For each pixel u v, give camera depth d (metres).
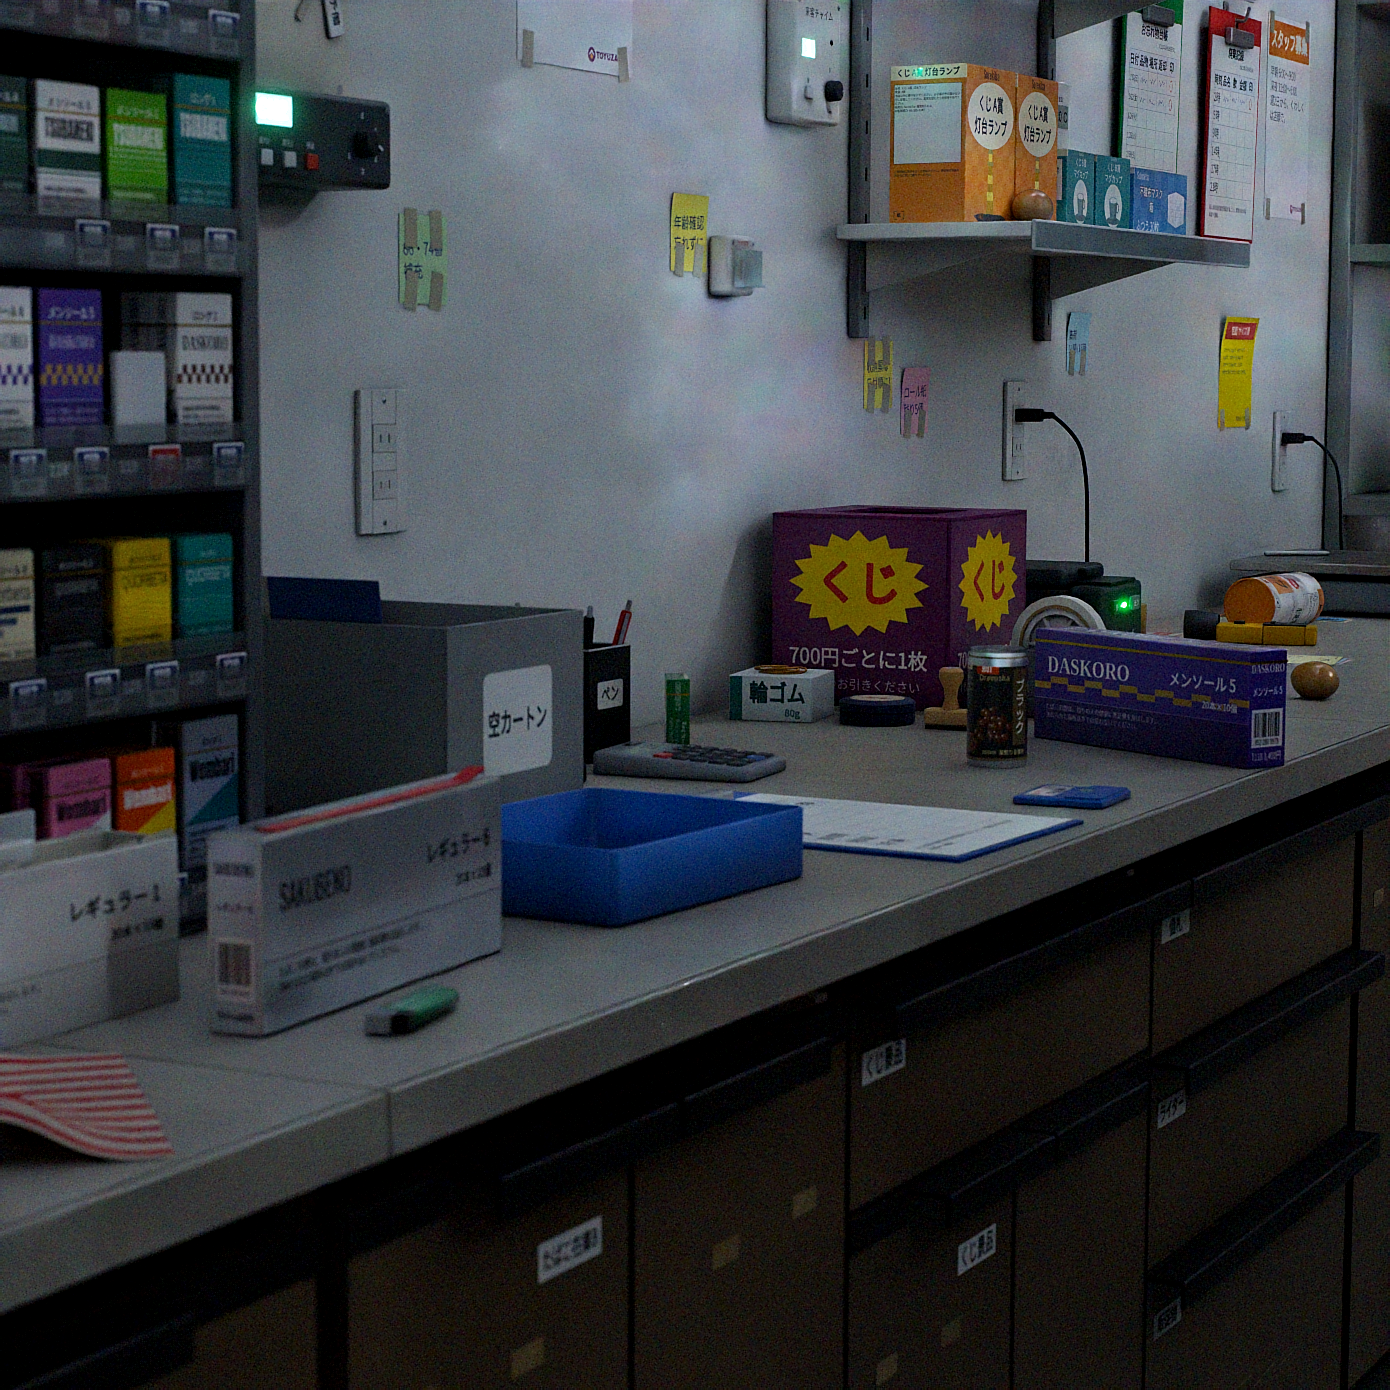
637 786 2.641
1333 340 4.997
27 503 2.064
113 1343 1.367
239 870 1.654
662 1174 1.876
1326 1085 3.099
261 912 1.651
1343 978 3.010
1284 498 4.855
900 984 2.159
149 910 1.729
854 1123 2.115
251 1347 1.513
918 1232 2.221
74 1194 1.349
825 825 2.396
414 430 2.692
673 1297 1.897
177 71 1.975
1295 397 4.876
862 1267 2.140
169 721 1.951
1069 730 2.953
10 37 1.871
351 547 2.618
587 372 2.947
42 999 1.652
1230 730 2.778
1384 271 5.271
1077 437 4.067
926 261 3.398
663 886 2.024
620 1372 1.843
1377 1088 3.264
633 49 2.990
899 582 3.176
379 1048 1.637
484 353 2.785
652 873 2.012
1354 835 3.138
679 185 3.085
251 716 1.999
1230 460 4.616
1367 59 5.118
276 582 2.376
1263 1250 2.945
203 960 1.873
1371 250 4.957
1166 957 2.657
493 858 1.889
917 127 3.321
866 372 3.487
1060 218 3.533
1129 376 4.224
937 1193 2.188
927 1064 2.219
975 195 3.320
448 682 2.315
